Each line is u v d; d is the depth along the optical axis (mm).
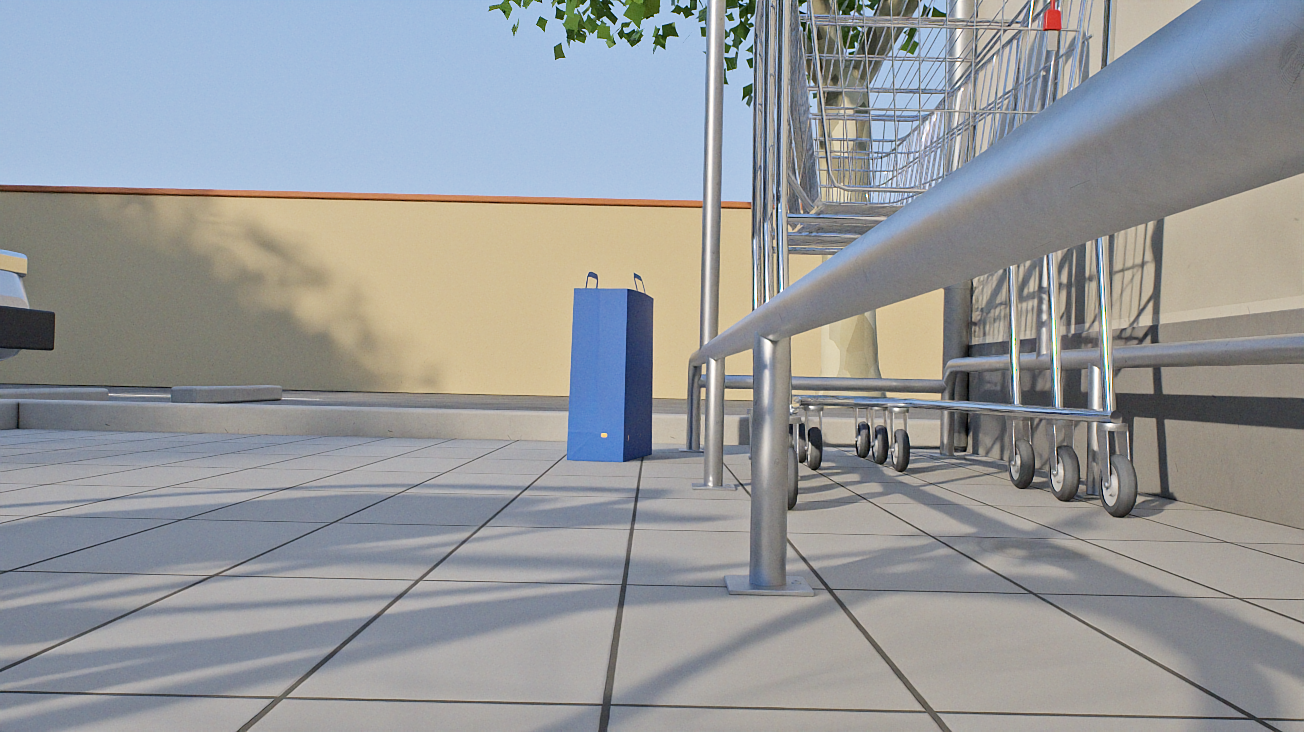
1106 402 1787
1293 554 1387
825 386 3128
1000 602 1035
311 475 2151
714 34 2356
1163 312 2128
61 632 836
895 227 453
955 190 363
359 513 1585
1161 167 224
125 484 1908
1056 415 1918
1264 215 1781
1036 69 2878
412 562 1182
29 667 737
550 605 975
